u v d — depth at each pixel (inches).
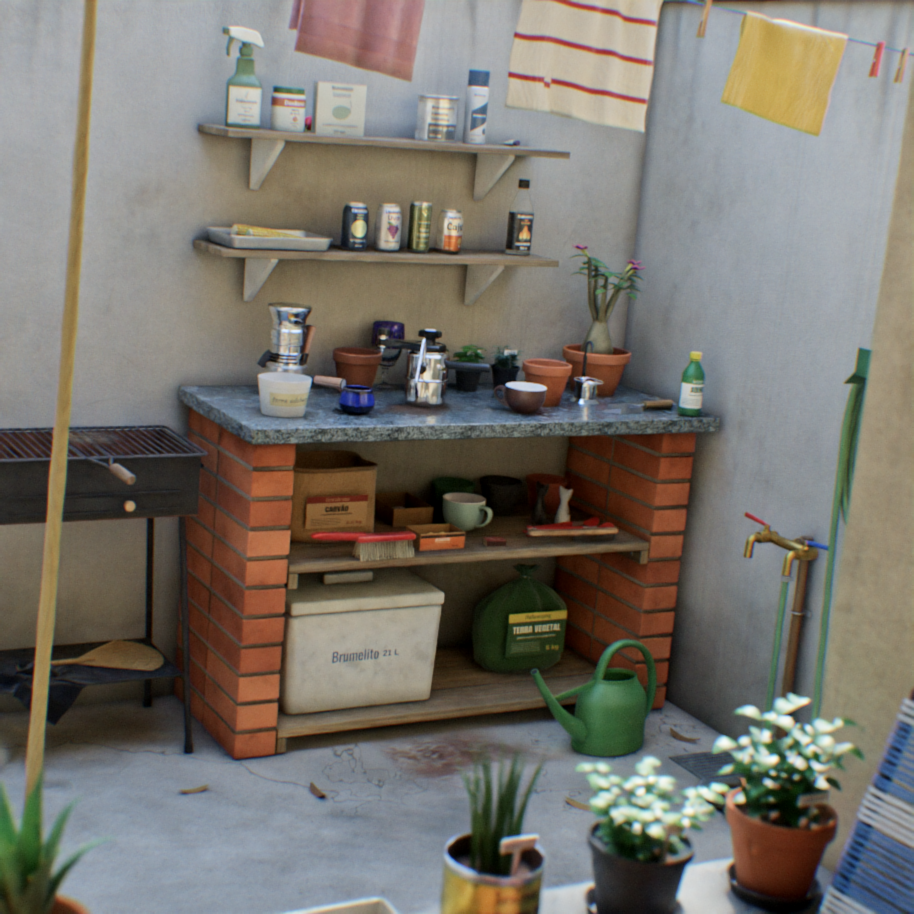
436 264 178.92
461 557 167.48
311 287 172.88
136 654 164.77
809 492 164.62
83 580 169.02
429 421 160.98
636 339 190.09
